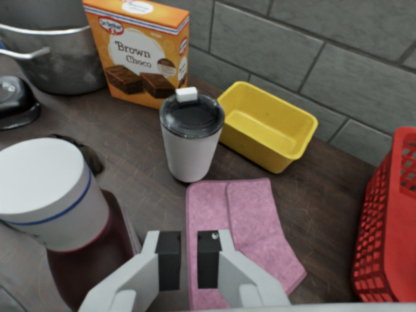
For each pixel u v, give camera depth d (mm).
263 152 372
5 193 91
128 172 370
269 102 439
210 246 87
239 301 65
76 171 102
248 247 299
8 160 100
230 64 1007
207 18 922
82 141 397
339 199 387
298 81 883
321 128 963
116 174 365
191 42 1044
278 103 429
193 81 543
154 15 333
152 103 457
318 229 348
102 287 65
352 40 704
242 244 316
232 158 414
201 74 1139
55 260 141
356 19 667
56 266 142
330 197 387
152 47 358
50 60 394
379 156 901
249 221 338
